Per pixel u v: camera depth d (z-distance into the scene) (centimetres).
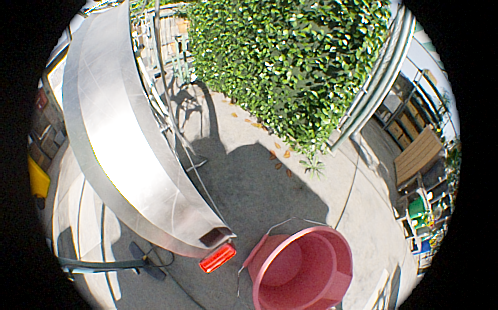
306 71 36.6
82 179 40.0
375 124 144.6
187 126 82.6
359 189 65.3
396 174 74.9
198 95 108.4
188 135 77.9
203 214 8.7
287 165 72.1
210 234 10.7
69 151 45.3
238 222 51.4
